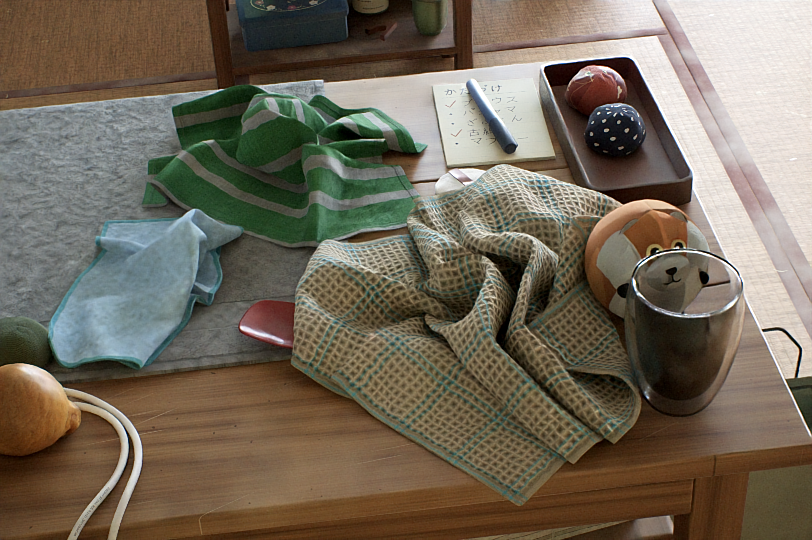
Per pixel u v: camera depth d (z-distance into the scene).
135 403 1.214
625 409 1.162
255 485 1.136
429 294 1.264
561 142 1.466
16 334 1.220
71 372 1.241
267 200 1.419
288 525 1.179
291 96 1.458
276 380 1.228
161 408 1.208
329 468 1.147
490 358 1.161
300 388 1.219
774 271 2.433
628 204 1.239
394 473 1.140
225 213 1.406
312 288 1.260
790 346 2.289
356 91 1.577
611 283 1.219
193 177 1.430
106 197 1.437
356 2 2.846
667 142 1.446
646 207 1.224
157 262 1.310
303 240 1.352
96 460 1.165
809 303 2.365
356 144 1.441
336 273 1.266
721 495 1.217
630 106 1.458
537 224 1.280
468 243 1.270
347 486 1.131
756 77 2.904
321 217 1.365
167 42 3.113
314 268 1.273
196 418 1.197
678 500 1.213
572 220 1.266
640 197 1.377
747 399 1.186
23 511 1.126
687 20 3.090
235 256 1.355
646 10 3.129
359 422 1.185
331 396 1.210
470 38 2.737
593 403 1.150
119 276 1.334
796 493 1.842
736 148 2.713
